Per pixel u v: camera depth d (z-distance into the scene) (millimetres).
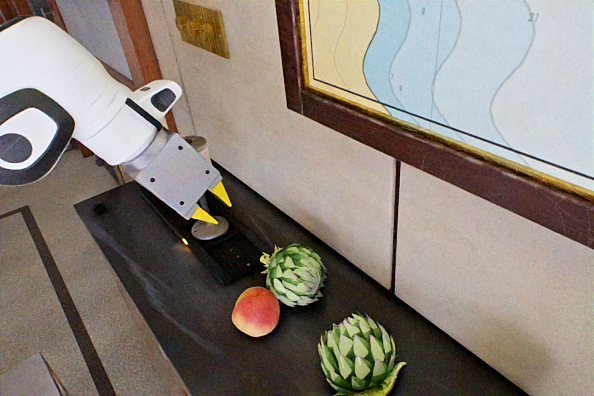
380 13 527
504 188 472
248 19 800
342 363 598
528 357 597
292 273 741
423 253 681
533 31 398
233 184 1164
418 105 539
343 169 757
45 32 467
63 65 474
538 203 448
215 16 877
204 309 823
